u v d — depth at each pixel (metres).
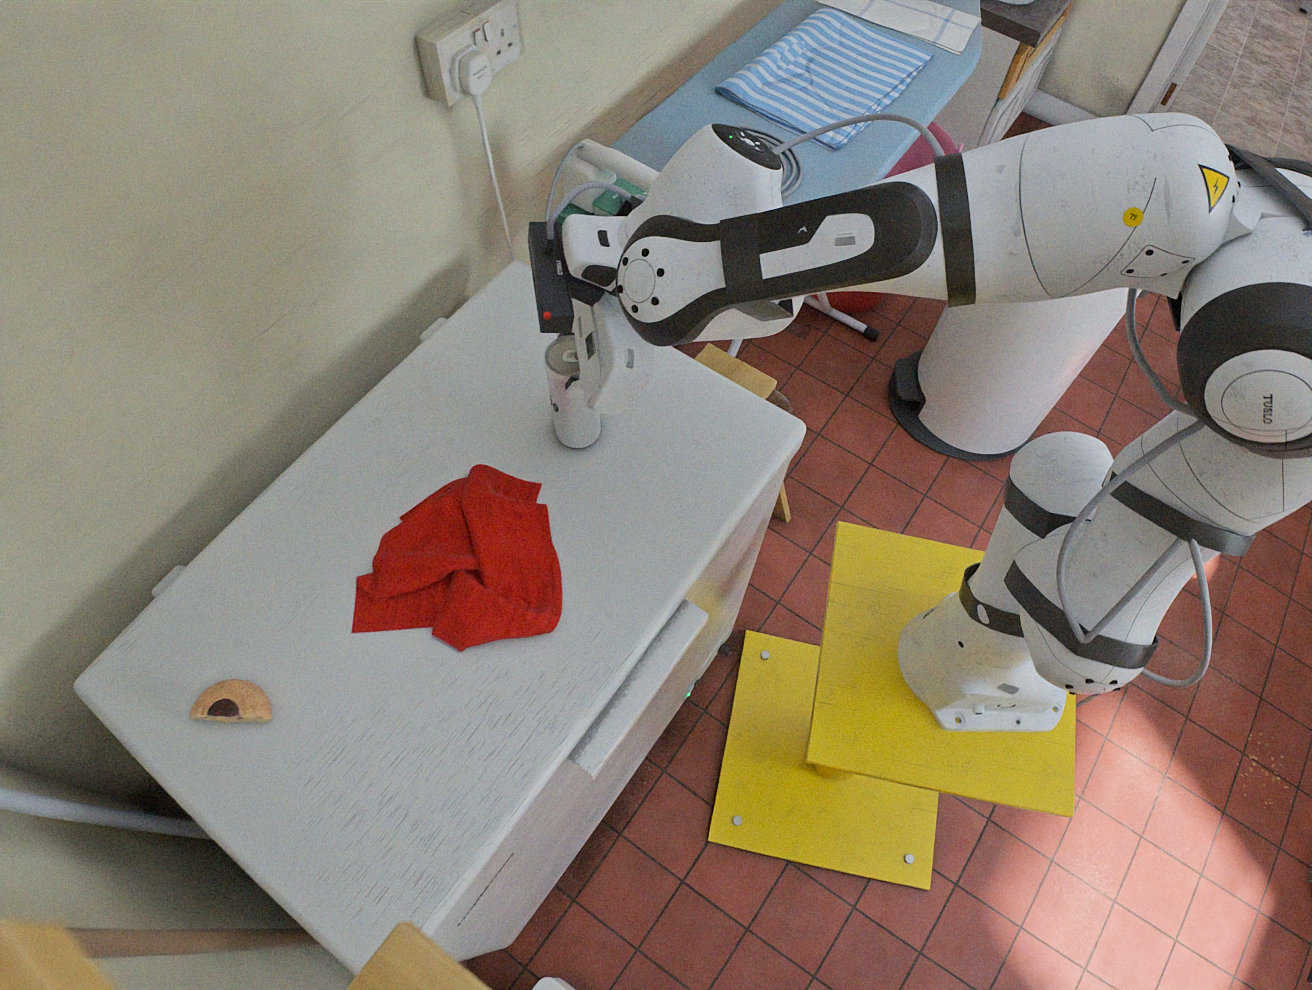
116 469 0.856
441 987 0.356
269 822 0.765
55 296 0.689
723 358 1.566
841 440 1.997
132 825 0.949
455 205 1.114
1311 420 0.392
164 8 0.629
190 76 0.687
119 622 0.979
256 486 1.076
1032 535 0.706
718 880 1.509
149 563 0.975
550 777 0.804
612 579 0.897
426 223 1.084
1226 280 0.416
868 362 2.118
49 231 0.652
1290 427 0.400
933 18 1.409
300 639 0.858
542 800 0.858
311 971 1.113
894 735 0.966
